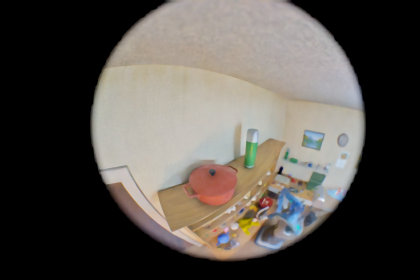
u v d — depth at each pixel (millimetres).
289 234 361
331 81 249
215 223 456
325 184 1003
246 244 693
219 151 588
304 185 1285
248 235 565
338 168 829
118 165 179
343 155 777
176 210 240
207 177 362
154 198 295
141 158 268
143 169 272
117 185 1107
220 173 396
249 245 662
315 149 1288
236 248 390
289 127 1724
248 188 638
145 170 279
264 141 1087
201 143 486
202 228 392
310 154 1383
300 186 1297
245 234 585
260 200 1075
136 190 216
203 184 322
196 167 482
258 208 1000
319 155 1222
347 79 144
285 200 1397
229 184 339
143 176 268
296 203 655
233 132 651
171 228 148
